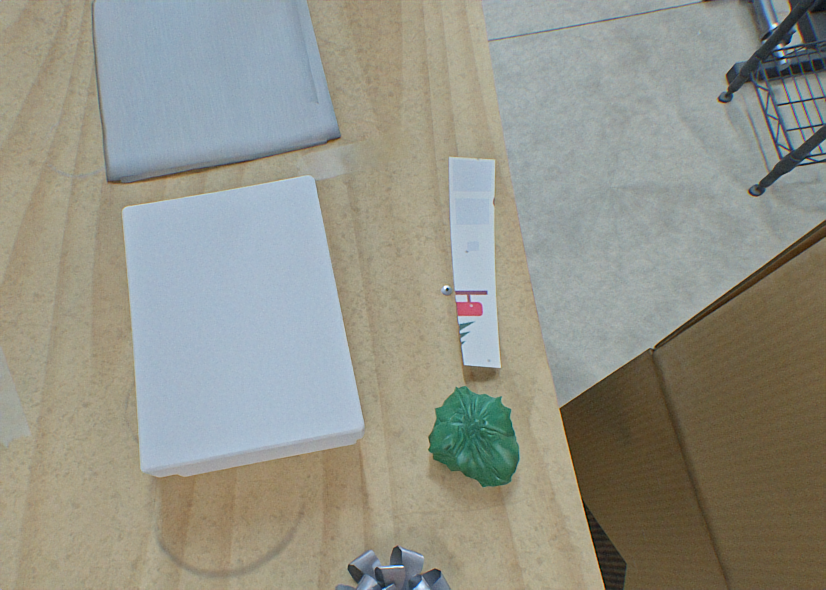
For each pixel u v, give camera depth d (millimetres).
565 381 1267
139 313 314
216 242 326
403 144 410
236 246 325
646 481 529
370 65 435
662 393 491
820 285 330
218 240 327
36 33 463
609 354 1282
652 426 509
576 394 1256
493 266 372
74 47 457
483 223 383
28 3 473
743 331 389
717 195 1395
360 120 420
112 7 448
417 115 418
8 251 400
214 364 301
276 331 305
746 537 412
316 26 451
